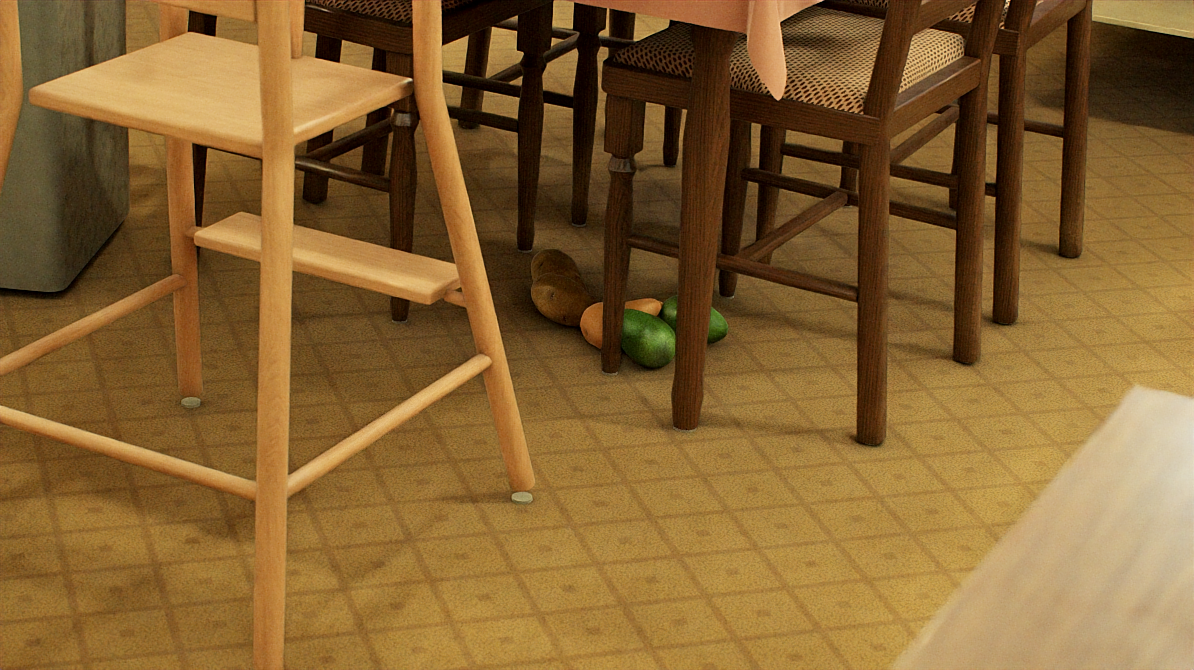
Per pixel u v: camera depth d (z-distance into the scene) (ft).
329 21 11.033
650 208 13.127
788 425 10.623
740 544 9.560
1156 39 16.914
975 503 10.010
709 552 9.484
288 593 9.003
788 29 10.720
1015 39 11.333
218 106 8.485
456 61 15.500
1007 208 11.630
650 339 11.008
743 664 8.703
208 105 8.489
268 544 8.224
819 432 10.573
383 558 9.294
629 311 11.090
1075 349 11.605
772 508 9.867
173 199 9.798
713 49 9.805
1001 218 11.661
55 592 8.916
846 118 10.011
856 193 11.442
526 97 12.070
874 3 11.590
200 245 9.756
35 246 11.361
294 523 9.521
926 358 11.404
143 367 10.825
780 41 9.277
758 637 8.889
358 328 11.370
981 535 9.744
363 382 10.803
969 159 11.019
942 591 9.291
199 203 11.902
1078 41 12.351
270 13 7.849
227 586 9.027
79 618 8.751
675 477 10.084
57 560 9.141
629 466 10.157
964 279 11.221
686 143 10.000
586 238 12.646
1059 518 3.419
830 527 9.738
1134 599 3.209
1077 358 11.503
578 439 10.375
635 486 9.986
